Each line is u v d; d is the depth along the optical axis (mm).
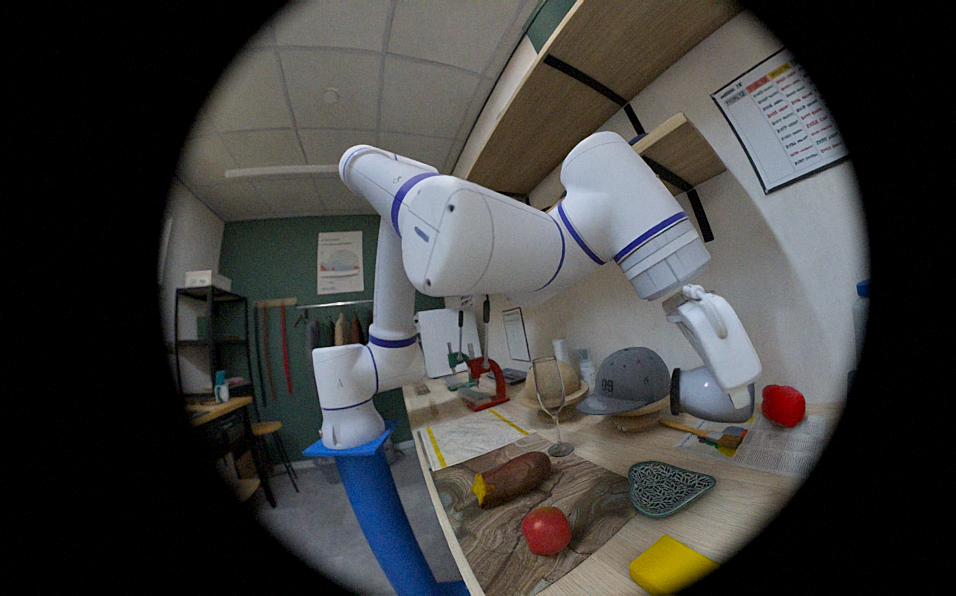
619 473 314
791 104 230
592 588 125
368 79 983
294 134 1116
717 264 435
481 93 1304
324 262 2086
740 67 292
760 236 347
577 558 168
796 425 214
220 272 1457
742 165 356
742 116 324
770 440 224
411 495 1252
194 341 890
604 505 248
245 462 969
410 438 2070
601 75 471
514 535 223
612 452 381
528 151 756
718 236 427
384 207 263
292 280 1879
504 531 232
